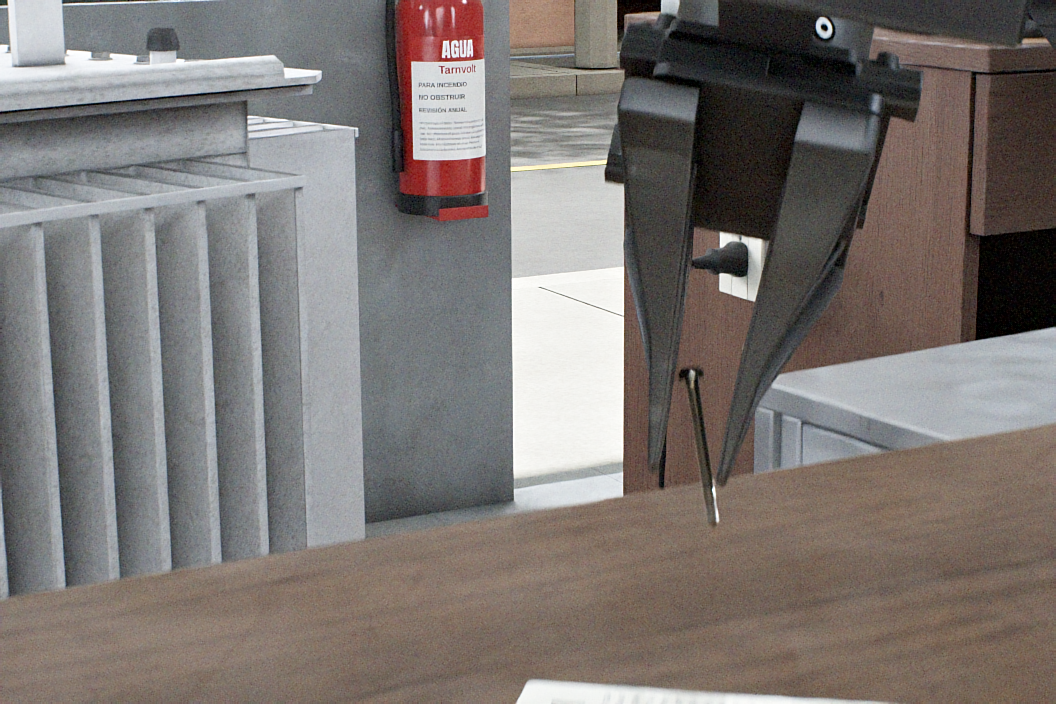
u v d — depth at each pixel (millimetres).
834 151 504
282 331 1746
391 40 3184
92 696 551
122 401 1663
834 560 660
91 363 1590
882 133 542
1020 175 1662
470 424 3522
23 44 1955
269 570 655
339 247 2068
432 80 3183
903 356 1164
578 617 610
